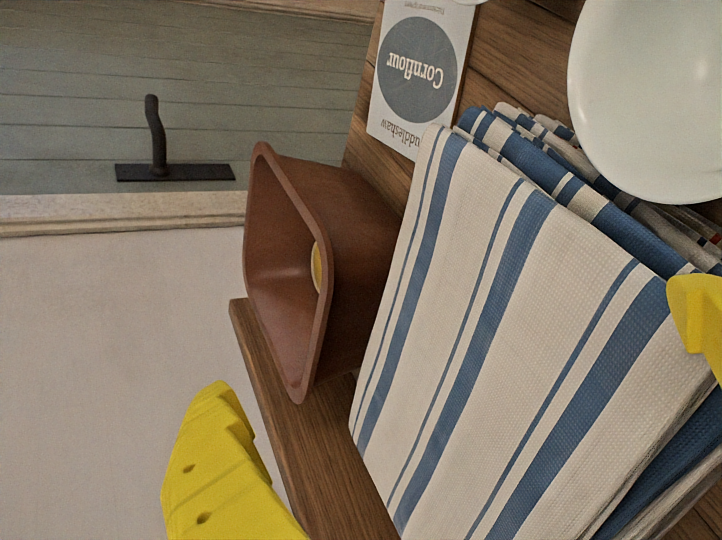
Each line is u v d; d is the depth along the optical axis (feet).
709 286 0.251
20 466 1.309
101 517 1.259
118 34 3.649
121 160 2.470
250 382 1.649
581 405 0.596
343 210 1.253
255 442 1.496
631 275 0.523
